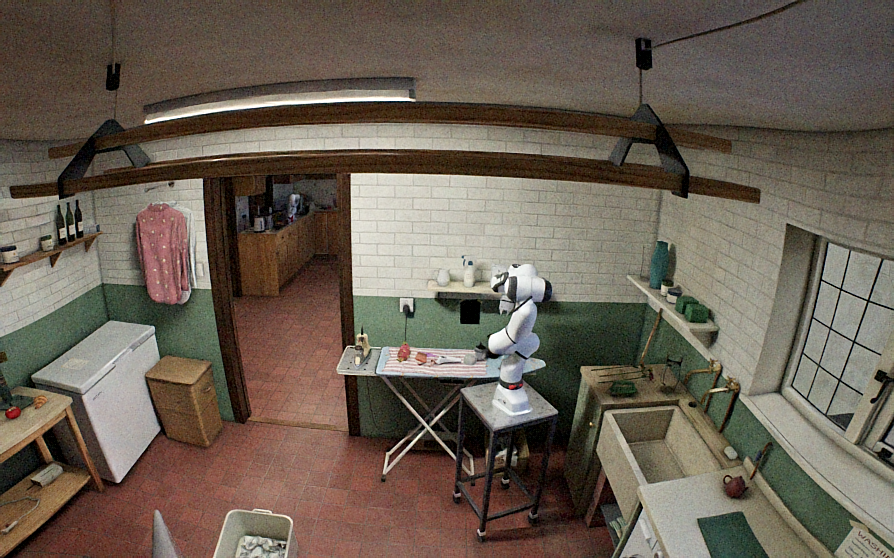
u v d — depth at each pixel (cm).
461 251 289.6
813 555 106.5
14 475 195.9
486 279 294.8
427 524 247.2
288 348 468.7
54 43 52.1
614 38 75.0
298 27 75.9
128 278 298.6
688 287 239.1
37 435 172.7
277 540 215.8
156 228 265.5
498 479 289.0
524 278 201.2
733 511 131.5
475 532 241.0
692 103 142.4
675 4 46.6
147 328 295.0
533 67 122.4
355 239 288.2
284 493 262.5
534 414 218.8
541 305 299.5
